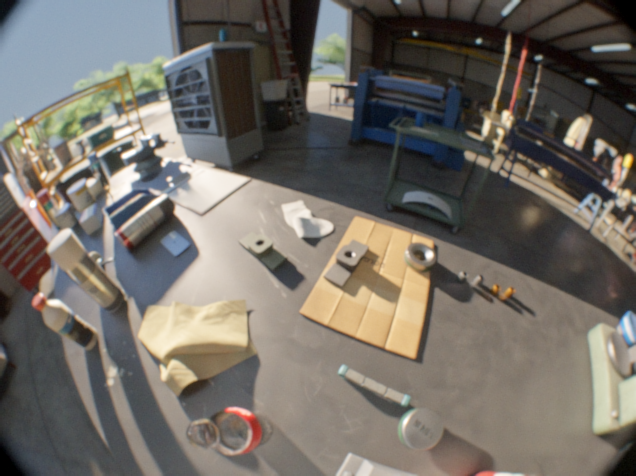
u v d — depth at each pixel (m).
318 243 0.478
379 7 6.009
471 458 0.146
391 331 0.319
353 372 0.257
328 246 0.471
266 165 2.861
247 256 0.448
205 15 2.233
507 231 1.851
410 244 0.435
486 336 0.293
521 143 2.233
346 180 2.519
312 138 3.755
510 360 0.247
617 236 1.624
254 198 0.616
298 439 0.203
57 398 0.494
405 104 2.720
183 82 2.134
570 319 0.265
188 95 2.024
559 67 5.282
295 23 3.744
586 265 1.358
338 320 0.338
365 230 0.504
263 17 3.212
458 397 0.225
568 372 0.182
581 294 1.100
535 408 0.165
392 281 0.394
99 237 0.488
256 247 0.432
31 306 0.915
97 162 0.689
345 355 0.297
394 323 0.330
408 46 11.258
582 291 1.121
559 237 1.767
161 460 0.144
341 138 3.775
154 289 0.371
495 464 0.123
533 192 2.680
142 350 0.271
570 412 0.122
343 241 0.476
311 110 6.030
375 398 0.244
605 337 0.158
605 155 1.749
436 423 0.180
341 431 0.211
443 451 0.167
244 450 0.127
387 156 3.161
